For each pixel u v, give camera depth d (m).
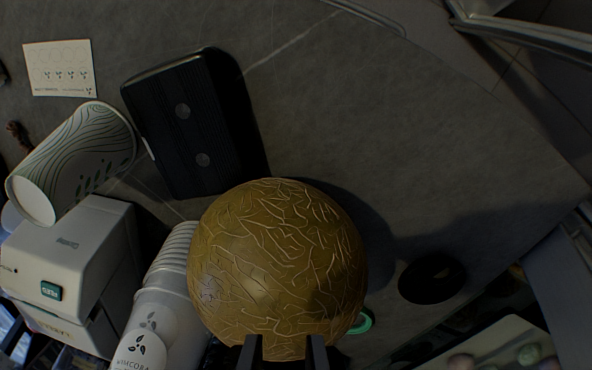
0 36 0.168
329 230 0.177
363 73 0.163
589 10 0.338
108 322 0.316
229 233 0.183
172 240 0.298
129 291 0.356
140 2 0.150
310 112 0.196
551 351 0.343
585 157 0.673
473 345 0.383
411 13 0.611
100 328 0.298
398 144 0.195
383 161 0.210
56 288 0.239
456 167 0.192
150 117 0.197
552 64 0.522
